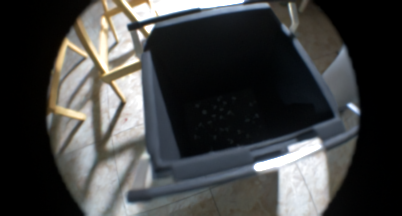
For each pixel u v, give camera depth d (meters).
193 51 0.415
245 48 0.450
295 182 0.590
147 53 0.340
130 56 0.946
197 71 0.508
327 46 0.865
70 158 0.707
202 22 0.331
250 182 0.610
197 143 0.649
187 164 0.204
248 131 0.651
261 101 0.664
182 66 0.465
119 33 1.060
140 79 0.863
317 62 0.818
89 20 1.226
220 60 0.480
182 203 0.598
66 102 0.856
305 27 0.942
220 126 0.670
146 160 0.248
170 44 0.372
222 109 0.691
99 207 0.604
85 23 1.217
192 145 0.647
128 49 0.975
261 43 0.441
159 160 0.245
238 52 0.461
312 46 0.869
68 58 1.033
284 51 0.407
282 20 0.978
